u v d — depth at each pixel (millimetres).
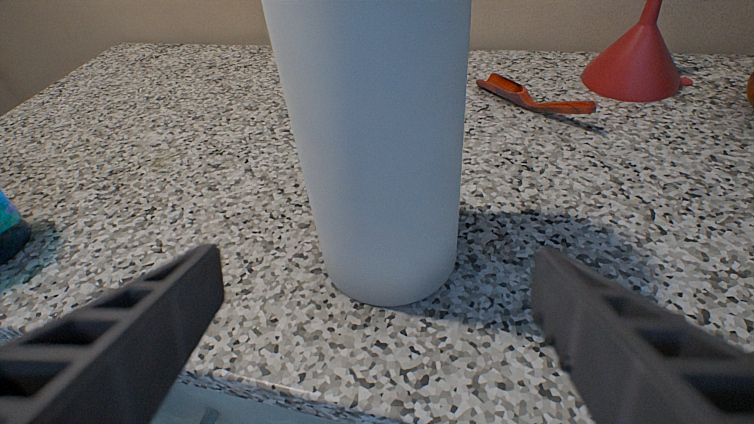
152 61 693
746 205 360
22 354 71
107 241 400
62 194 459
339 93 209
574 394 264
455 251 332
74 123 569
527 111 491
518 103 494
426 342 298
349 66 199
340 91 209
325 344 304
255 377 291
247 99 573
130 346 77
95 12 757
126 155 502
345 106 213
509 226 368
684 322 79
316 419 325
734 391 67
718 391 67
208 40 736
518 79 545
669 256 331
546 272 108
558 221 367
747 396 67
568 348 95
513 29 601
